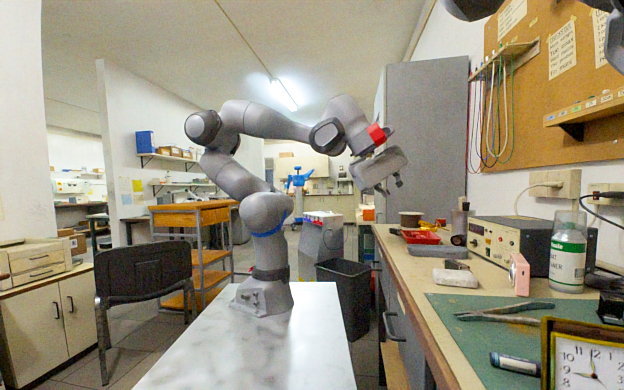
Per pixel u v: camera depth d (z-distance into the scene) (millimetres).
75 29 2294
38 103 1724
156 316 2140
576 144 672
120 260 1333
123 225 3065
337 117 684
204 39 2546
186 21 2265
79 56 2769
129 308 2299
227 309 800
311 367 533
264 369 531
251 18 2251
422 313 392
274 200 725
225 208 2380
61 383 1383
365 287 1756
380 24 2382
